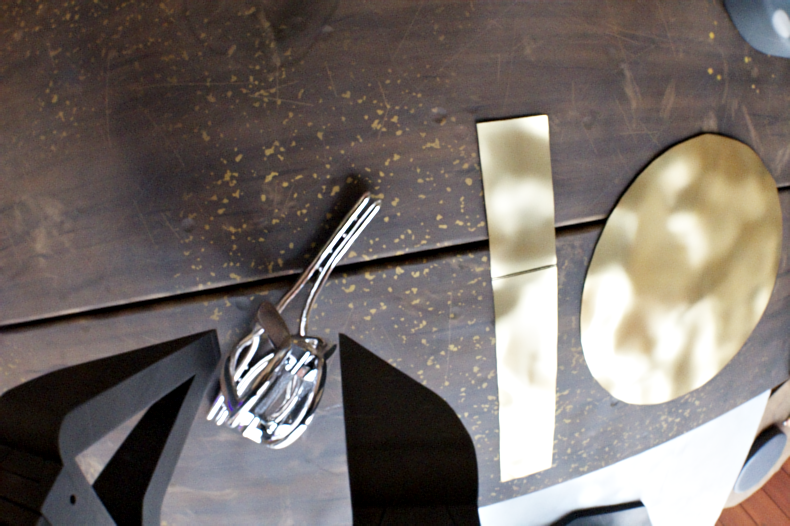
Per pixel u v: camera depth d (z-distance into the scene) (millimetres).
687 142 174
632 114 168
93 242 151
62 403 71
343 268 173
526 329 190
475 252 176
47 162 138
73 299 156
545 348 195
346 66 147
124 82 135
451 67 153
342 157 157
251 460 192
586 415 215
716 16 158
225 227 158
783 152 187
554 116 164
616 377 209
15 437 64
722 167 181
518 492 226
